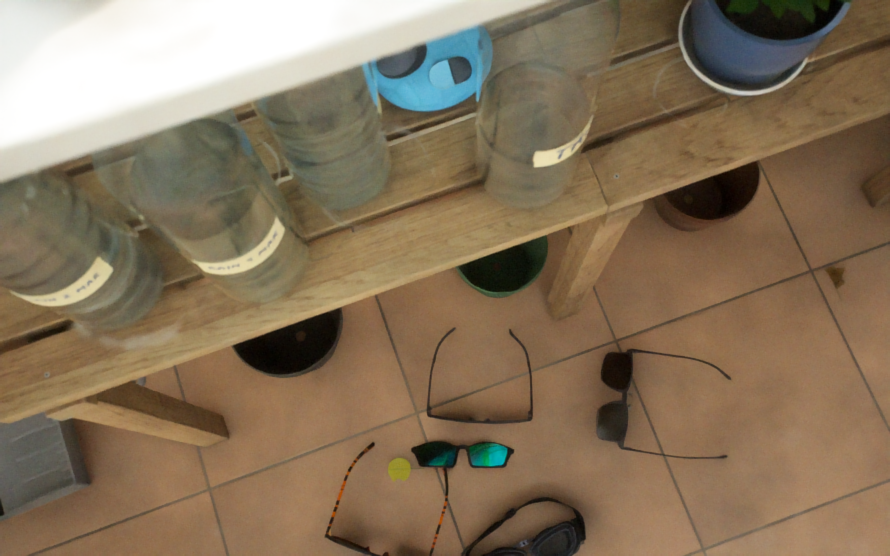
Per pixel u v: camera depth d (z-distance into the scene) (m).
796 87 0.813
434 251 0.781
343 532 1.207
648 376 1.252
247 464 1.232
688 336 1.265
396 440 1.236
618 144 0.803
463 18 0.349
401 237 0.785
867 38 0.824
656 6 0.836
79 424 1.249
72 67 0.332
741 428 1.232
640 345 1.263
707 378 1.250
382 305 1.283
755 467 1.219
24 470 1.231
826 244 1.294
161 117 0.340
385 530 1.207
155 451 1.238
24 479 1.228
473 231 0.785
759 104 0.810
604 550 1.196
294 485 1.224
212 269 0.660
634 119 0.808
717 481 1.215
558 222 0.786
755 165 1.214
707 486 1.214
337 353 1.267
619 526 1.203
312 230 0.788
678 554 1.193
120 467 1.234
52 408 0.771
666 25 0.831
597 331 1.269
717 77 0.805
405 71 0.772
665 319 1.271
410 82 0.775
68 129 0.328
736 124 0.805
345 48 0.339
